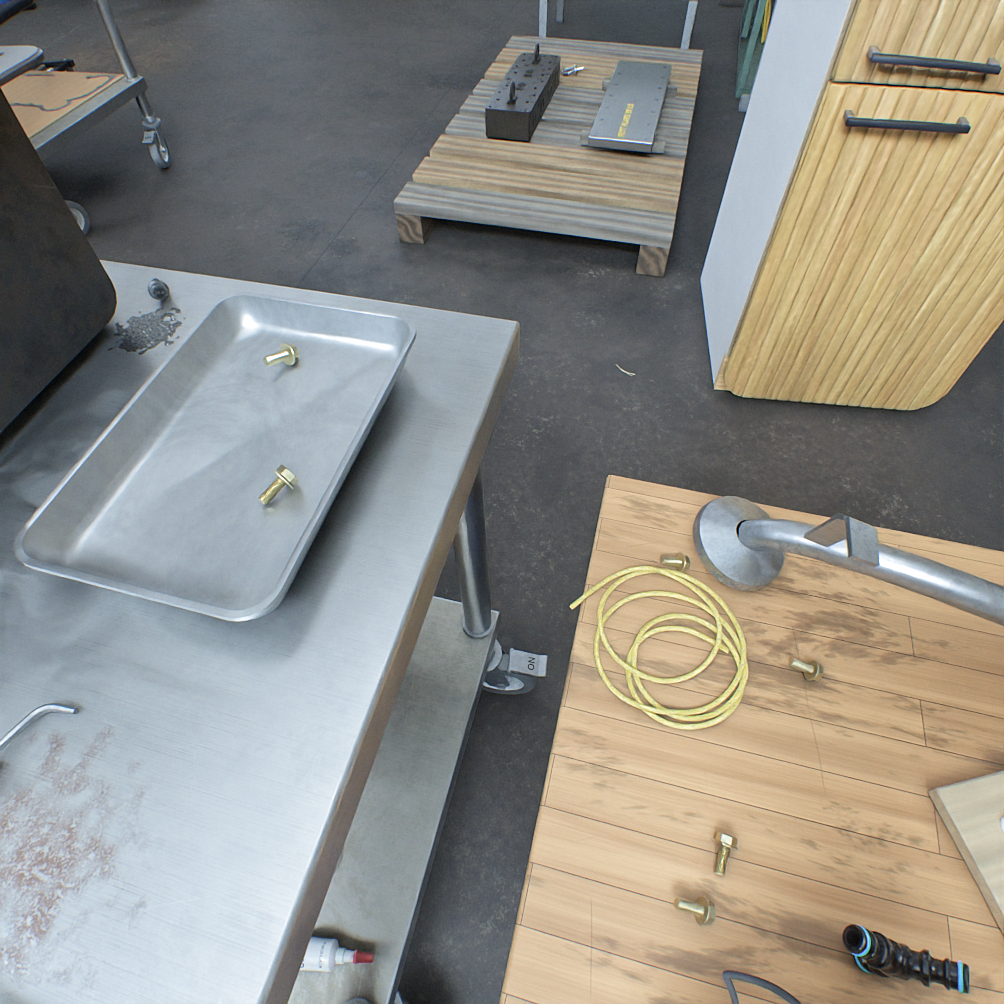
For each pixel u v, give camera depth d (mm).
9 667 350
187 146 2510
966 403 1580
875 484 1428
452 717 857
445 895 960
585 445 1508
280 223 2136
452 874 977
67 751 322
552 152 2127
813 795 470
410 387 482
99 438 401
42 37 3426
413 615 378
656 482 1438
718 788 475
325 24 3384
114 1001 260
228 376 474
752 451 1491
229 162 2417
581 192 1960
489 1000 882
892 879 437
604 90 2434
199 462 423
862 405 1539
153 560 377
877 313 1326
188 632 362
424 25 3343
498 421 1559
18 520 411
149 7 3671
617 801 470
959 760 484
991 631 548
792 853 448
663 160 2084
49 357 467
